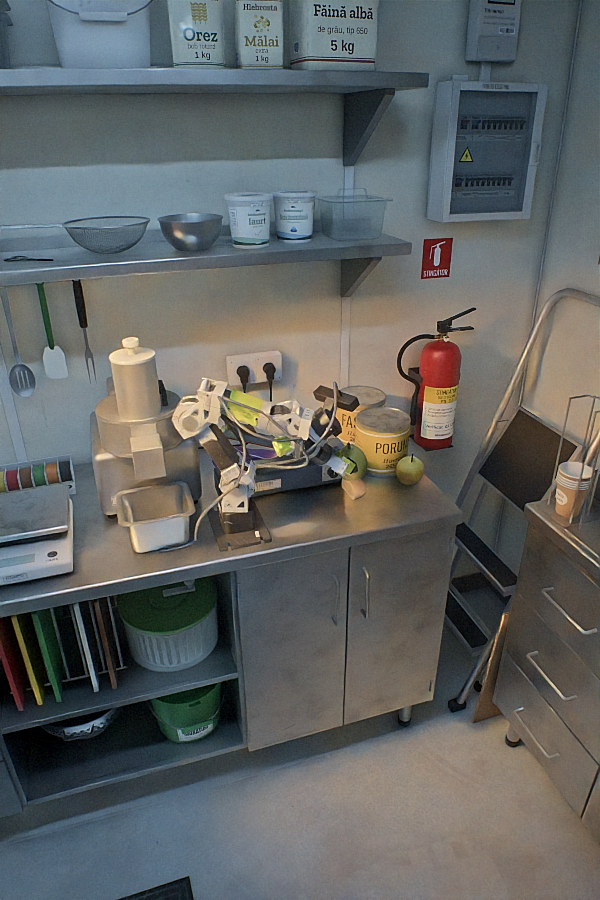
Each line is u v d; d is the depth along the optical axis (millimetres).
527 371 2203
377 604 1683
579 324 1921
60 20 1200
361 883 1607
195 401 1385
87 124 1474
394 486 1711
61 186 1516
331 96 1615
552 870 1624
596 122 1725
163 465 1419
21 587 1345
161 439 1475
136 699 1600
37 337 1656
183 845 1700
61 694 1581
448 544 1662
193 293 1734
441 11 1602
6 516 1442
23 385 1668
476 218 1789
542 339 2100
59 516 1440
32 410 1738
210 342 1812
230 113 1560
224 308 1780
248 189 1656
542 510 1558
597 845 1679
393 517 1576
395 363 2036
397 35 1597
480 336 2092
